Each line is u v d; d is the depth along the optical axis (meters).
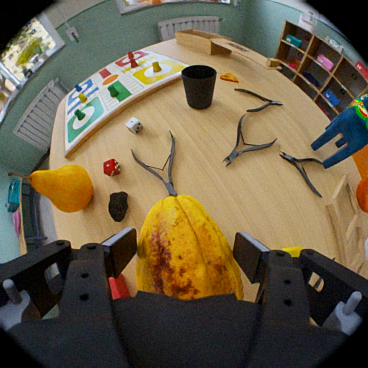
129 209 0.165
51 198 0.111
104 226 0.164
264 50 0.900
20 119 0.541
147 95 0.212
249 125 0.172
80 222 0.171
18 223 0.636
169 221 0.086
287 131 0.162
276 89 0.188
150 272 0.069
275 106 0.177
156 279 0.066
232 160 0.163
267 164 0.155
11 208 0.652
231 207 0.149
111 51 0.728
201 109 0.189
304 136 0.156
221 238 0.091
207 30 0.755
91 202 0.176
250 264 0.061
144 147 0.184
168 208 0.095
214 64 0.226
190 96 0.165
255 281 0.054
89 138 0.211
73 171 0.134
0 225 0.457
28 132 0.726
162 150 0.179
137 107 0.210
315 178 0.138
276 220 0.137
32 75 0.345
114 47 0.701
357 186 0.101
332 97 0.455
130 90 0.213
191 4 0.412
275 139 0.153
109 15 0.318
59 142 0.232
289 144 0.157
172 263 0.069
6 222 0.564
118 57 0.836
